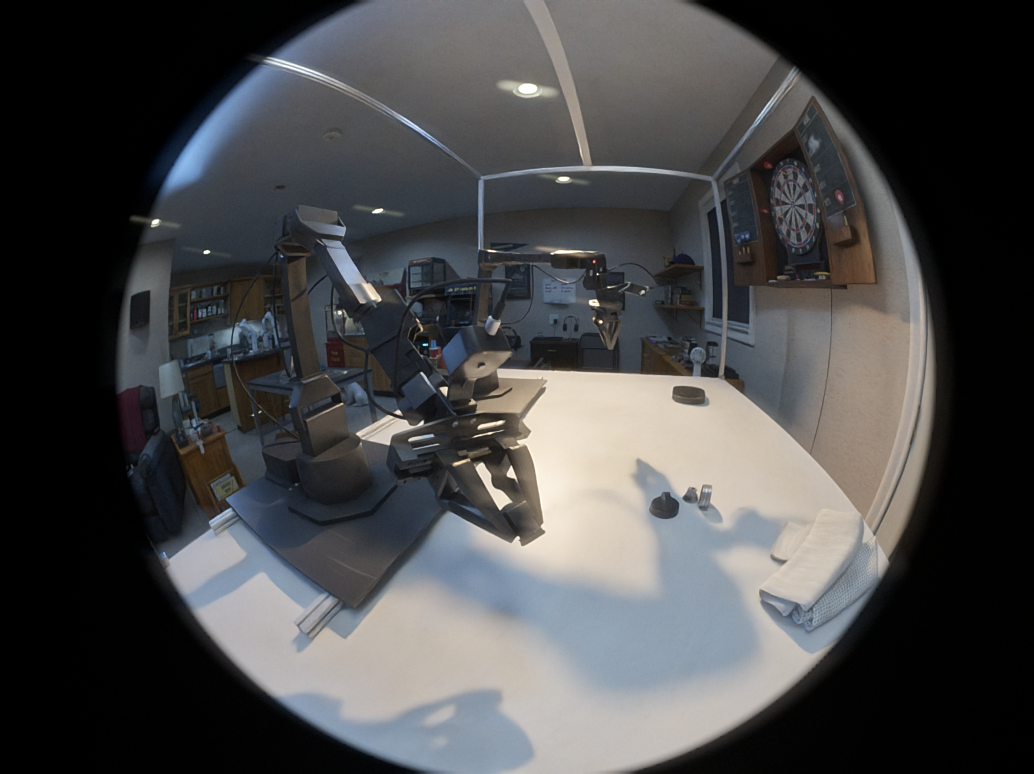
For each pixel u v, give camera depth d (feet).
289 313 1.205
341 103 2.991
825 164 1.208
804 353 3.076
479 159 7.038
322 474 1.229
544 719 0.405
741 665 0.397
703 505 1.357
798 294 3.111
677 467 1.839
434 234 13.484
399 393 1.128
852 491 1.561
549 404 3.214
